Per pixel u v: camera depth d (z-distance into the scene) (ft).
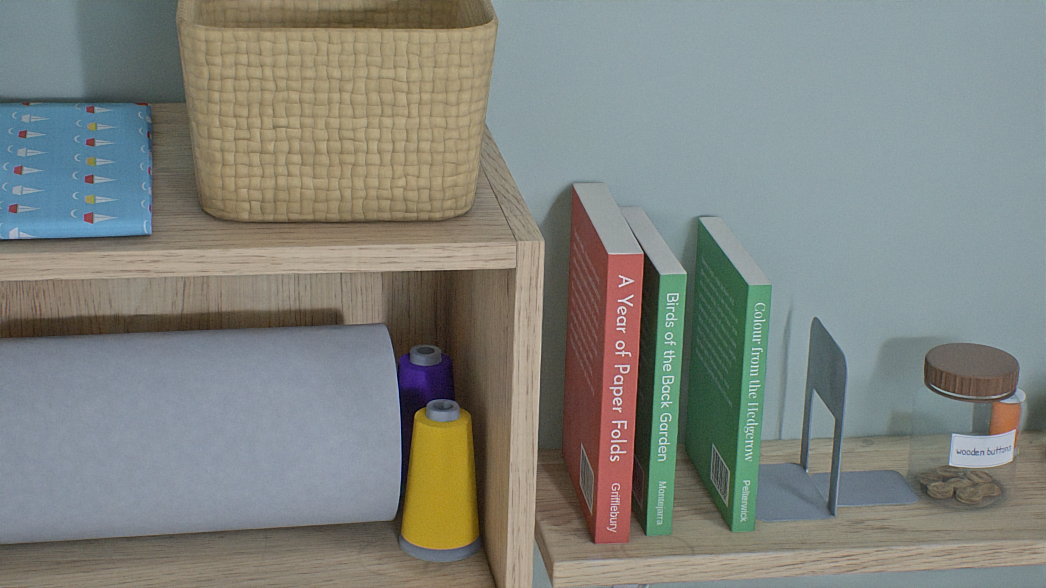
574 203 5.876
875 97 6.010
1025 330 6.316
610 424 5.574
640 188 5.994
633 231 5.771
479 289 5.347
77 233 4.694
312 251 4.726
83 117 5.400
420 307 5.876
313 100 4.726
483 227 4.866
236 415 5.163
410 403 5.541
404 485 5.612
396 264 4.765
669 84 5.908
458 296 5.713
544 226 5.988
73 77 5.658
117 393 5.136
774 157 6.023
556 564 5.590
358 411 5.215
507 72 5.829
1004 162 6.132
